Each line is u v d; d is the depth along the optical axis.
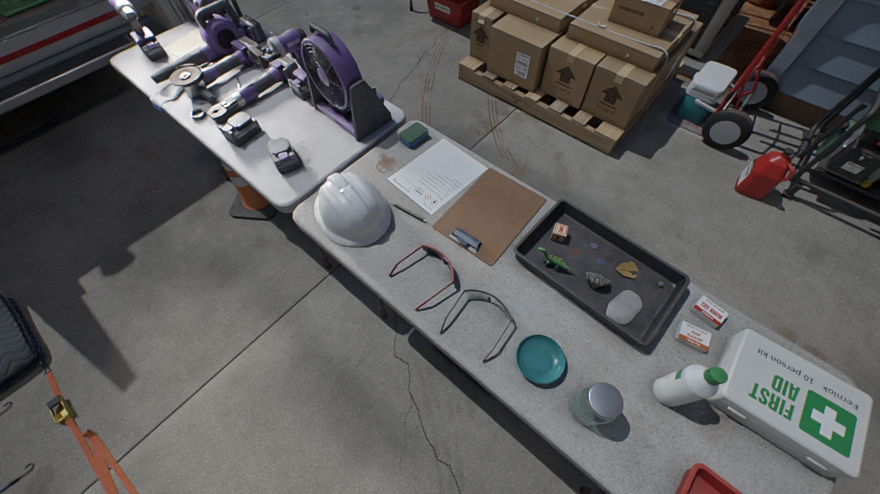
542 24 2.253
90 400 1.613
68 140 2.444
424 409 1.573
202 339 1.744
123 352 1.718
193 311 1.816
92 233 2.062
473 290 0.996
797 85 2.297
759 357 0.863
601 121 2.455
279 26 3.103
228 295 1.857
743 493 0.792
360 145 1.341
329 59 1.131
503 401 0.903
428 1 3.030
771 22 3.011
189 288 1.880
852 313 1.757
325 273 1.911
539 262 1.080
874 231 1.987
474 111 2.525
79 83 2.753
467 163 1.287
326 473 1.460
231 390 1.625
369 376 1.646
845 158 1.865
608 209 2.089
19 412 1.593
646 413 0.875
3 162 2.352
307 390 1.620
